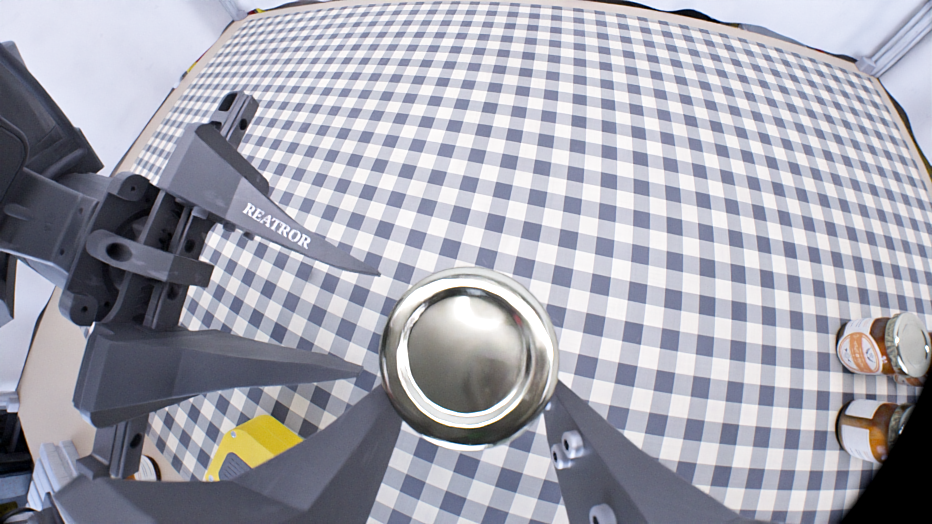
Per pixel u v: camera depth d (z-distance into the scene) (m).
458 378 0.059
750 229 0.167
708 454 0.107
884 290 0.098
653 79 0.257
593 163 0.230
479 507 0.129
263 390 0.194
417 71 0.333
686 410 0.127
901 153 0.130
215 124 0.118
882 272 0.105
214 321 0.232
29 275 0.278
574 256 0.199
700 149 0.210
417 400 0.058
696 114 0.227
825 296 0.121
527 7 0.357
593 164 0.230
